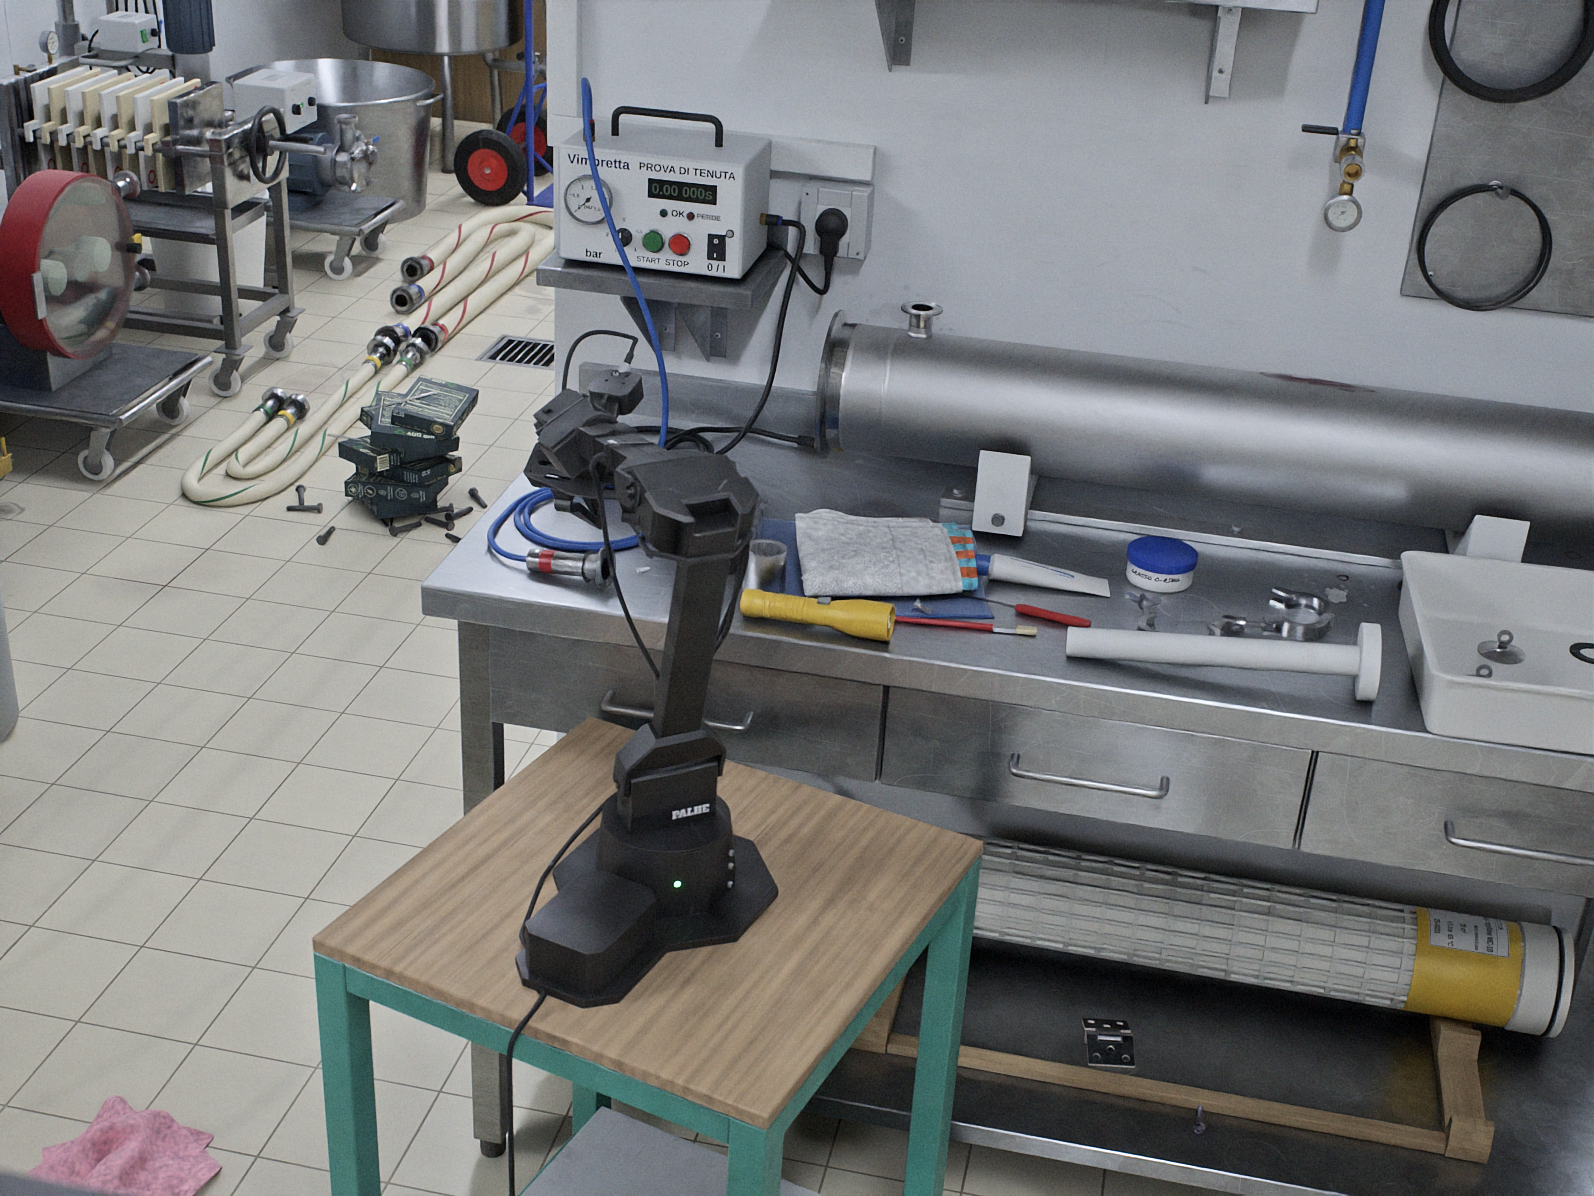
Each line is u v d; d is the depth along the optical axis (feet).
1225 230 7.807
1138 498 8.119
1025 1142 7.802
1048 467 7.615
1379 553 7.668
